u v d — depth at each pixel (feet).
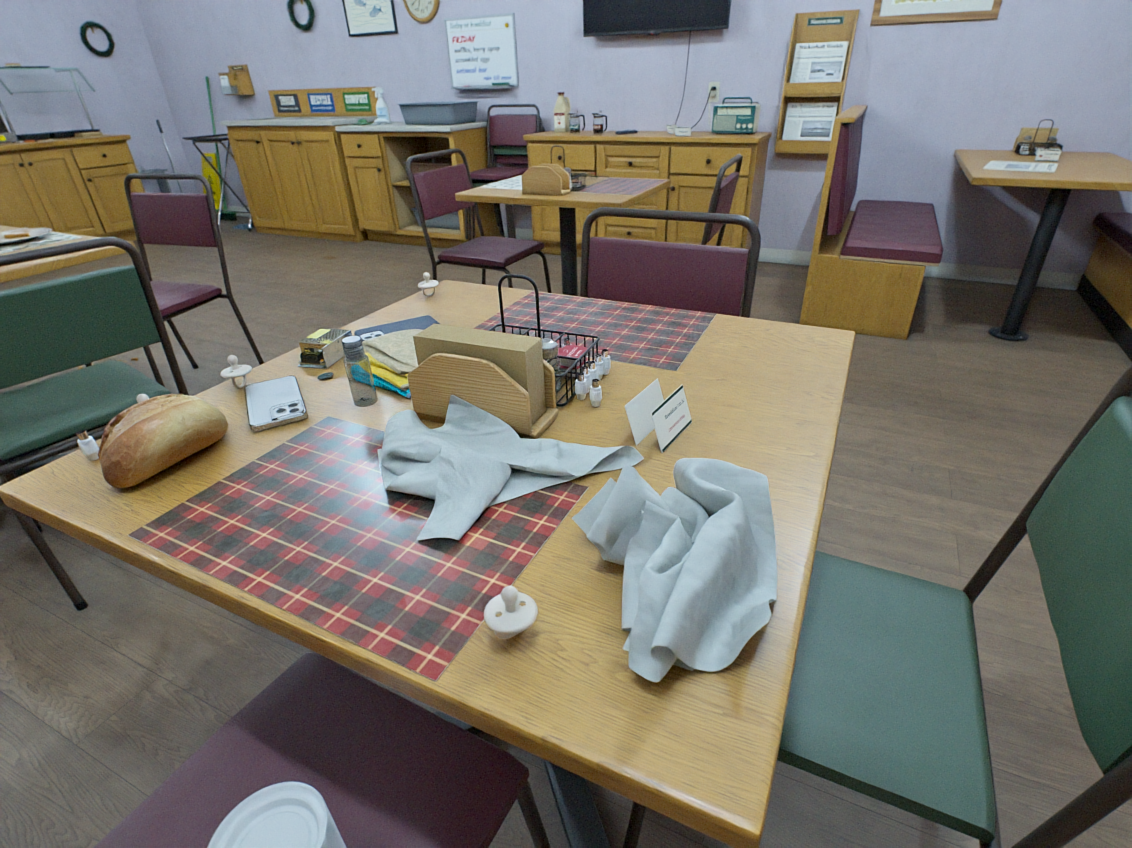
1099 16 9.611
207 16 17.198
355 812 2.147
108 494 2.259
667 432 2.439
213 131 18.761
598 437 2.524
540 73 13.906
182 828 2.109
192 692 4.298
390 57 15.344
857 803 3.525
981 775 2.201
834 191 9.000
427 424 2.659
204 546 1.981
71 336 4.448
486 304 4.066
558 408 2.755
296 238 17.187
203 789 2.222
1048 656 4.365
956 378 8.322
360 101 16.267
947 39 10.553
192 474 2.362
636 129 13.579
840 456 6.715
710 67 12.356
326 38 15.878
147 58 18.720
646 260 4.781
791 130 12.098
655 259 4.749
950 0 10.260
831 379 2.939
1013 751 3.765
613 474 2.286
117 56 17.988
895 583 3.029
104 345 4.649
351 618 1.697
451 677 1.524
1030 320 10.148
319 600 1.759
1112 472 2.140
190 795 2.203
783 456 2.361
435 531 1.980
